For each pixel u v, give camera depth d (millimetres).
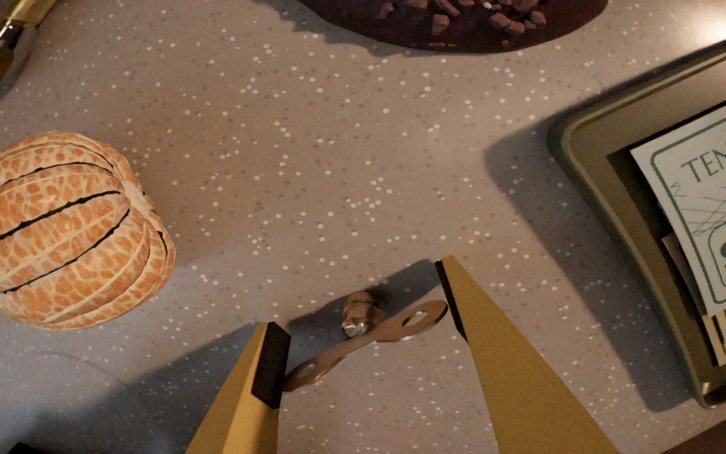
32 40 107
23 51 106
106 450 169
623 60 107
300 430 152
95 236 85
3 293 83
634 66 107
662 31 102
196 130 123
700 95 105
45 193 80
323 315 137
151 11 113
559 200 121
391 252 130
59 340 150
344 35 112
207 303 139
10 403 169
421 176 123
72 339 149
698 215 111
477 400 143
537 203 122
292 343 141
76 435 168
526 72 112
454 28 100
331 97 118
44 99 123
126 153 127
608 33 105
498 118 116
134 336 146
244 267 134
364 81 116
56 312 87
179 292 139
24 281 81
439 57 112
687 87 105
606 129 111
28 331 151
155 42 116
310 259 132
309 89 118
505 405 66
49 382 159
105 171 93
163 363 148
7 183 80
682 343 114
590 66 109
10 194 77
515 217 124
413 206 125
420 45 108
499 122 116
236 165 125
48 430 171
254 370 113
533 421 61
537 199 122
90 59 118
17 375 161
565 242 125
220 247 133
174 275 137
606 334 132
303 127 121
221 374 147
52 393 161
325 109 119
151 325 144
